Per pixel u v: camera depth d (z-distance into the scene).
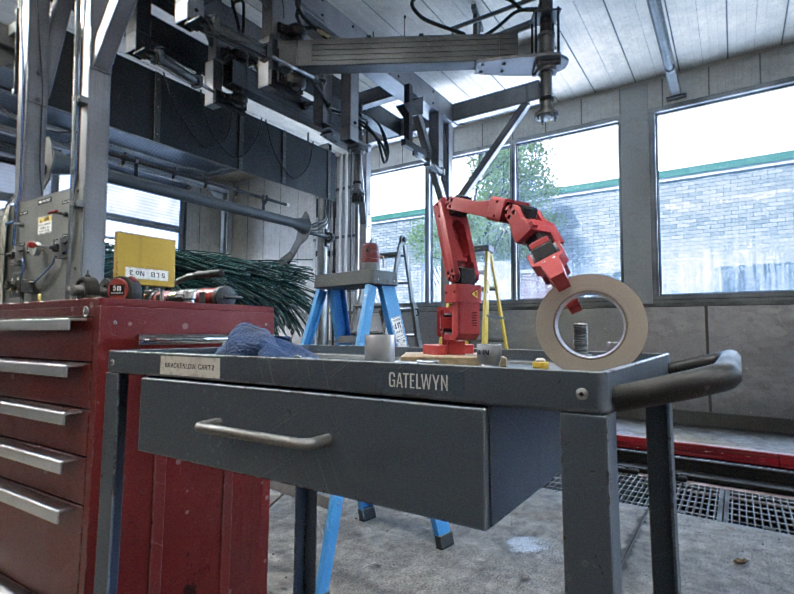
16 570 1.147
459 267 0.797
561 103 6.000
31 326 1.111
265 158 5.208
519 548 2.136
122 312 1.062
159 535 1.111
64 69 3.681
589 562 0.392
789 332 4.727
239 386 0.624
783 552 2.151
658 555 0.758
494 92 5.338
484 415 0.444
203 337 1.149
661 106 5.426
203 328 1.220
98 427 1.017
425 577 1.881
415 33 4.650
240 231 9.099
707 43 4.847
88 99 2.453
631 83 5.589
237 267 5.555
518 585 1.829
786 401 4.711
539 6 3.348
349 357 1.012
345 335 2.326
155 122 4.218
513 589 1.801
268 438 0.534
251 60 4.010
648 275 5.381
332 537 1.705
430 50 3.347
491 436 0.449
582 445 0.399
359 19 4.450
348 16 4.409
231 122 4.826
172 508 1.141
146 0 3.404
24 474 1.159
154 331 1.118
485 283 4.751
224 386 0.638
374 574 1.902
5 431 1.227
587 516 0.394
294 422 0.568
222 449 0.633
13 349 1.232
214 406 0.647
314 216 8.119
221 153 4.761
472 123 6.625
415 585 1.823
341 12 4.032
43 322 1.081
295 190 8.390
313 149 5.816
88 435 1.019
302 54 3.400
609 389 0.401
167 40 3.925
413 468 0.480
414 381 0.487
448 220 0.816
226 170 7.817
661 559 0.755
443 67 3.406
